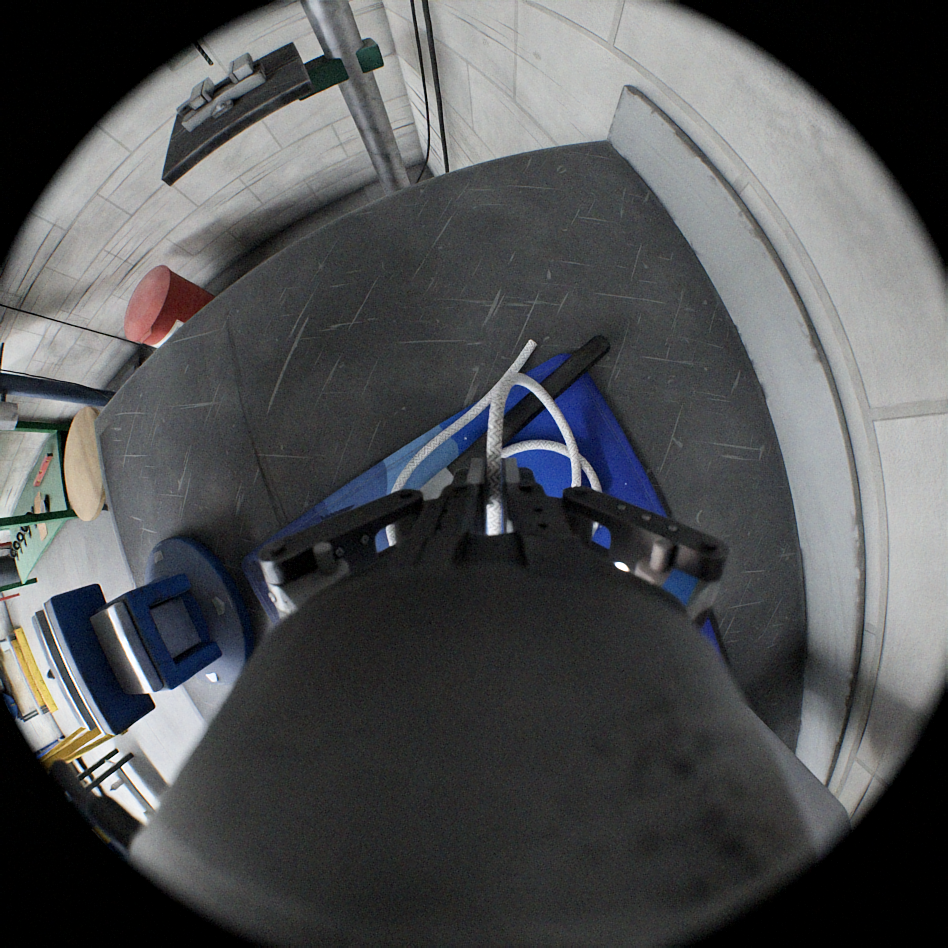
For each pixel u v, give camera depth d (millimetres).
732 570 247
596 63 166
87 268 621
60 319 681
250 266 1188
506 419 238
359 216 256
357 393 261
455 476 151
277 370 265
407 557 67
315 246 260
